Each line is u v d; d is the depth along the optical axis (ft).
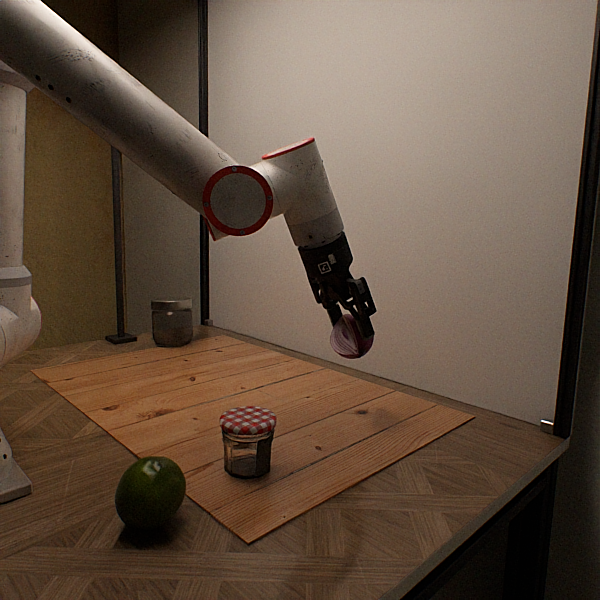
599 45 2.234
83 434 2.409
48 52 1.636
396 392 3.064
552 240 2.504
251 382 3.186
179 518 1.763
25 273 2.251
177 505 1.666
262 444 1.987
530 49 2.501
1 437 1.951
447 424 2.602
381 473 2.105
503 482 2.055
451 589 3.259
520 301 2.648
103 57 1.719
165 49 5.392
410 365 3.196
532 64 2.500
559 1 2.387
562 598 2.728
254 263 4.276
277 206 2.212
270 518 1.759
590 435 2.552
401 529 1.729
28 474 2.033
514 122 2.589
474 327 2.852
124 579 1.464
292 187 2.186
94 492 1.914
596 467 2.544
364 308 2.413
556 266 2.502
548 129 2.473
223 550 1.600
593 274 2.478
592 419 2.539
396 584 1.474
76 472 2.057
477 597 3.120
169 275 5.763
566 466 2.653
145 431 2.436
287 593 1.424
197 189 1.804
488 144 2.699
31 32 1.618
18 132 2.139
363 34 3.236
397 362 3.269
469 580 3.153
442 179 2.917
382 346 3.347
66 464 2.120
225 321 4.671
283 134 3.870
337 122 3.462
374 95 3.215
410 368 3.198
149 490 1.603
